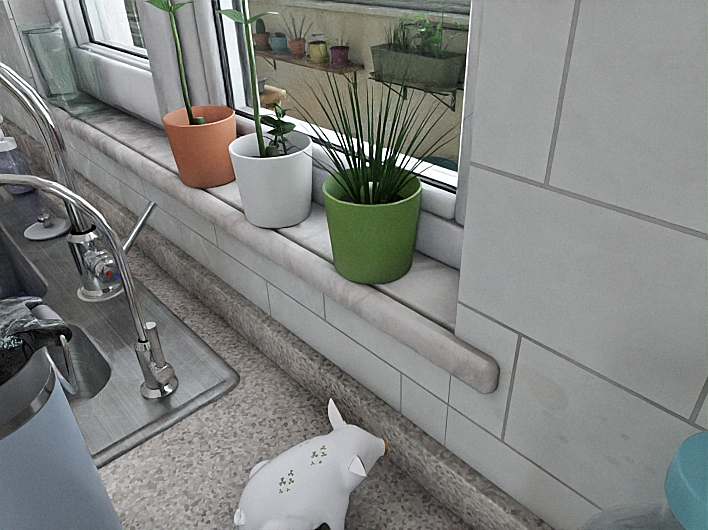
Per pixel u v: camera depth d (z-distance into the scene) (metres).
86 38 0.947
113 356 0.630
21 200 1.015
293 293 0.545
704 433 0.193
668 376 0.274
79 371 0.731
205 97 0.678
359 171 0.424
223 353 0.633
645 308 0.269
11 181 0.451
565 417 0.337
